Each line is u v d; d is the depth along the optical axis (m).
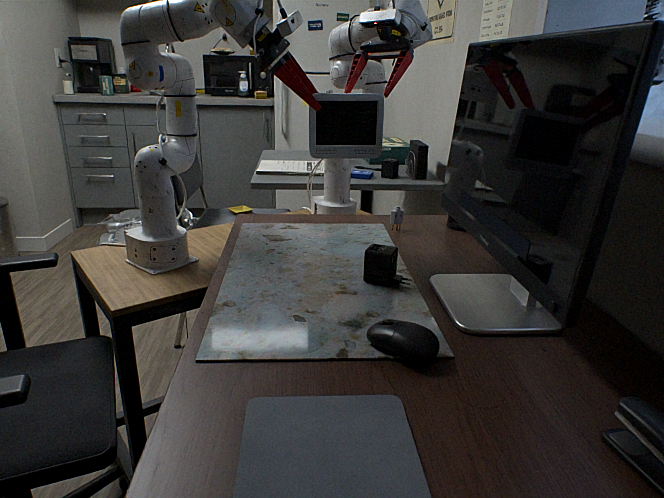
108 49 3.447
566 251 0.578
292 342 0.722
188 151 1.179
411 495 0.469
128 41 0.998
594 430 0.565
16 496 1.068
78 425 0.945
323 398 0.602
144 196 1.109
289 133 3.236
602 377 0.664
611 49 0.520
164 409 0.582
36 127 2.945
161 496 0.466
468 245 1.148
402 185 1.738
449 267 1.018
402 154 2.064
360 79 1.328
